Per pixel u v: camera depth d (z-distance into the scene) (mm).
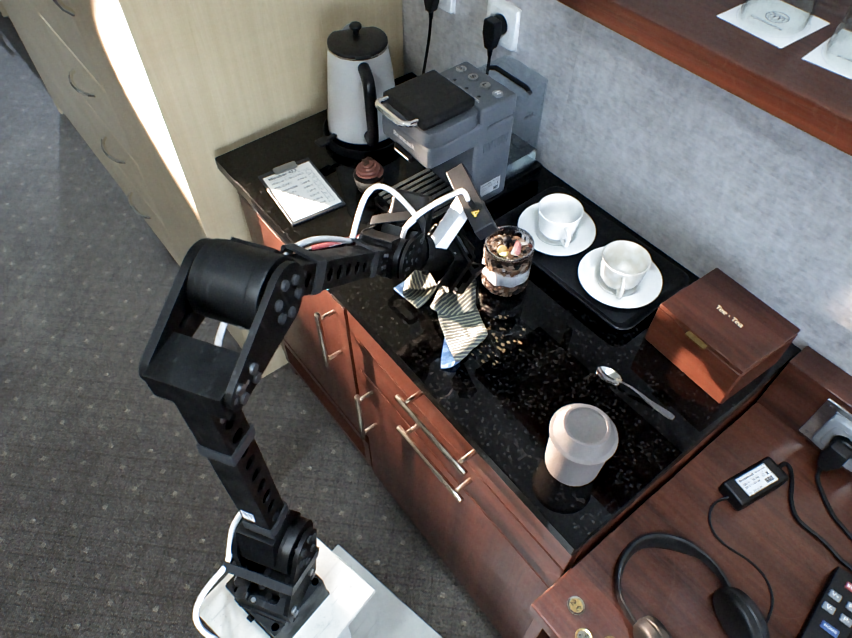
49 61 2273
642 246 1184
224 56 1285
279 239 1352
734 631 880
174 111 1293
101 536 1751
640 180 1168
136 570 1696
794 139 908
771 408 1115
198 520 1775
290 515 769
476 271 1040
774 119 917
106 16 1233
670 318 1007
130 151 1831
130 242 2426
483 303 1131
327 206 1279
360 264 762
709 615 923
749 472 1025
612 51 1079
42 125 2866
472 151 1139
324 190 1308
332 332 1381
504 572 1242
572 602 932
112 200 2568
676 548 965
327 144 1347
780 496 1030
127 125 1655
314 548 808
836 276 960
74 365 2089
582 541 877
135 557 1716
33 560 1714
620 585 916
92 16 1333
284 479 1846
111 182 2634
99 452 1902
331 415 1833
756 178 983
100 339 2152
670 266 1154
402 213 935
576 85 1178
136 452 1901
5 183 2631
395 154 1384
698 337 975
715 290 1027
